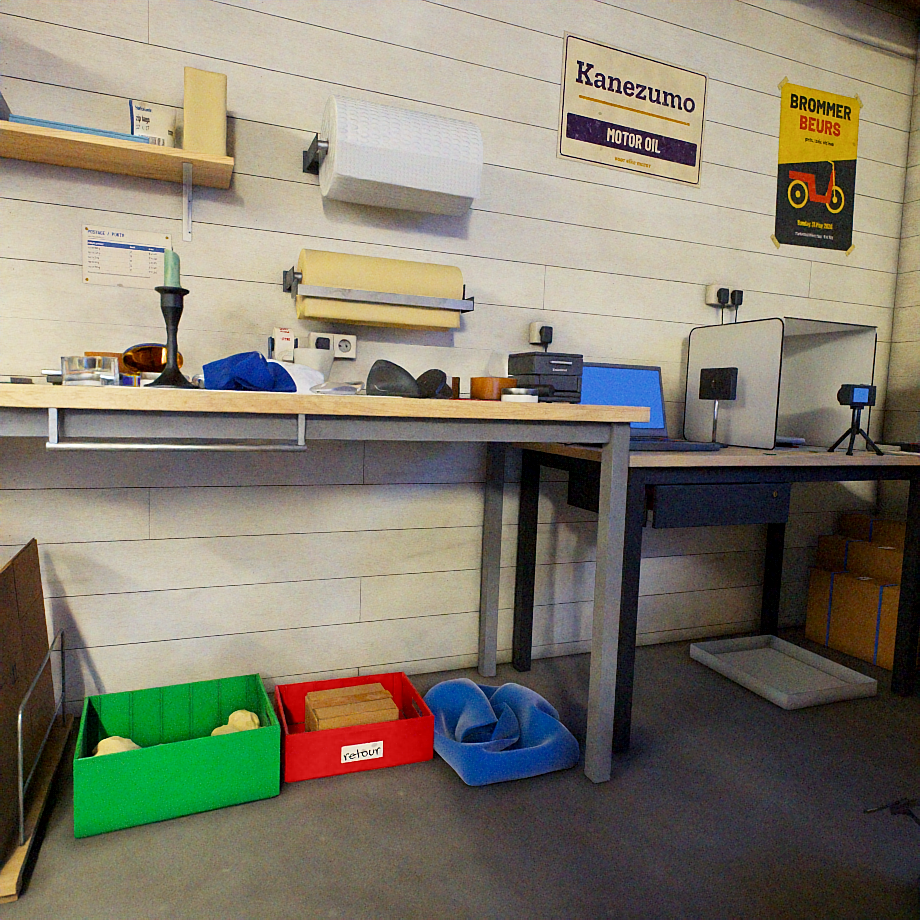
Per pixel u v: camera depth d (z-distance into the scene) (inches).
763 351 81.24
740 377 84.59
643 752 68.83
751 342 82.96
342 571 80.99
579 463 75.53
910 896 49.58
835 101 103.51
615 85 88.84
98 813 52.71
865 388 77.95
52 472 68.61
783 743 71.74
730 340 86.15
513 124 84.02
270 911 45.94
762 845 54.79
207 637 75.81
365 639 82.88
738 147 97.42
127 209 68.99
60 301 67.51
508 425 56.62
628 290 92.60
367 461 80.91
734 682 87.32
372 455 81.07
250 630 77.54
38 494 68.32
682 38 92.17
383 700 67.93
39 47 64.94
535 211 86.23
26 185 65.56
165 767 54.53
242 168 72.73
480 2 81.00
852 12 103.22
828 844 55.22
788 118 100.34
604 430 60.26
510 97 83.54
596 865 51.70
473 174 71.33
